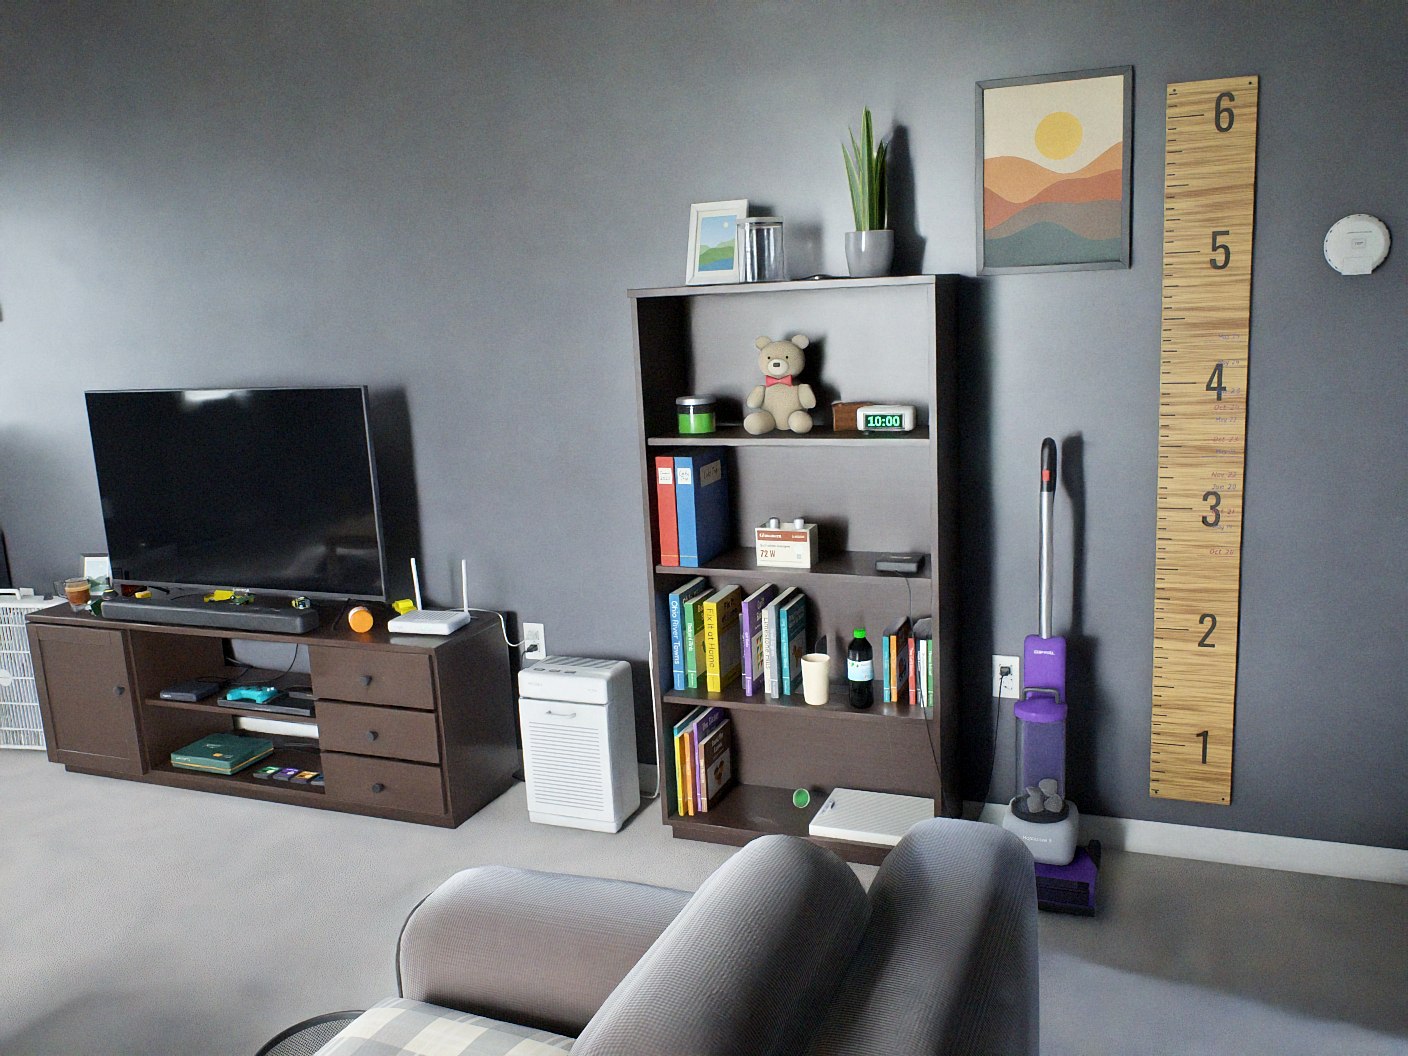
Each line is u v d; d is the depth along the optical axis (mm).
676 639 3223
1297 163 2652
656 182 3225
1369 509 2737
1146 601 2965
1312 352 2716
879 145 2857
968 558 3112
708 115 3133
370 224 3591
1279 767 2926
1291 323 2720
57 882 3212
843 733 3324
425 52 3406
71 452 4255
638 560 3480
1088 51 2764
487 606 3713
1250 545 2849
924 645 2993
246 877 3190
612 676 3295
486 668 3520
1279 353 2742
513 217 3407
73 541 4342
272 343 3820
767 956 1135
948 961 1235
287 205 3691
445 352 3583
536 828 3402
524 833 3374
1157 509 2894
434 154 3462
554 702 3314
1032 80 2804
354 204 3598
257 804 3659
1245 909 2789
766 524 3132
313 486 3560
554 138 3310
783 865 1286
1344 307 2674
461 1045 1488
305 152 3627
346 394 3447
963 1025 1156
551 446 3512
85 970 2770
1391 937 2642
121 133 3879
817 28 2983
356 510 3518
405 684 3321
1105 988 2510
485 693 3519
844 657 3277
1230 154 2681
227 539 3731
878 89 2958
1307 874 2933
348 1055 1484
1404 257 2611
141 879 3207
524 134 3342
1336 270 2665
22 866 3316
